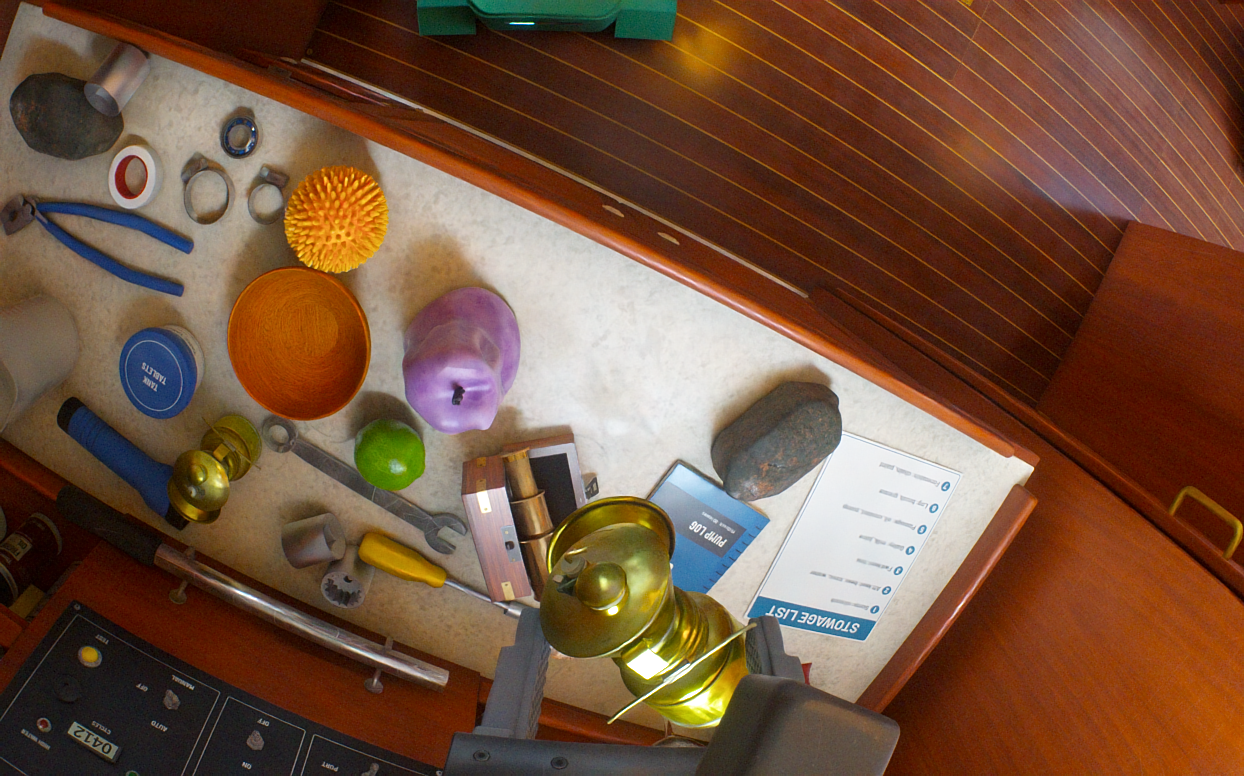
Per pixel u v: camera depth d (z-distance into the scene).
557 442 0.585
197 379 0.530
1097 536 0.590
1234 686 0.373
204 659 0.499
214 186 0.499
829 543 0.660
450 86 1.286
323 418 0.575
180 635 0.504
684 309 0.574
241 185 0.502
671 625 0.250
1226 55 1.355
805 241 1.458
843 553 0.666
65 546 0.579
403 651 0.649
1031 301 1.552
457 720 0.601
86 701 0.382
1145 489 1.216
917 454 0.641
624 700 0.708
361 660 0.576
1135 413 1.316
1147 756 0.421
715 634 0.262
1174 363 1.245
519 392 0.584
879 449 0.631
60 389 0.536
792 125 1.373
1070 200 1.473
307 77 0.913
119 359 0.536
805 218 1.441
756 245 1.452
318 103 0.459
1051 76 1.366
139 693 0.423
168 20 0.697
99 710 0.384
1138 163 1.453
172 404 0.513
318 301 0.533
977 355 1.585
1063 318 1.576
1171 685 0.434
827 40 1.316
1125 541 0.553
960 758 0.621
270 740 0.465
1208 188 1.490
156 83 0.461
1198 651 0.423
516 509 0.555
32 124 0.409
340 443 0.584
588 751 0.176
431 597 0.643
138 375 0.501
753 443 0.559
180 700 0.444
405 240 0.534
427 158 0.482
